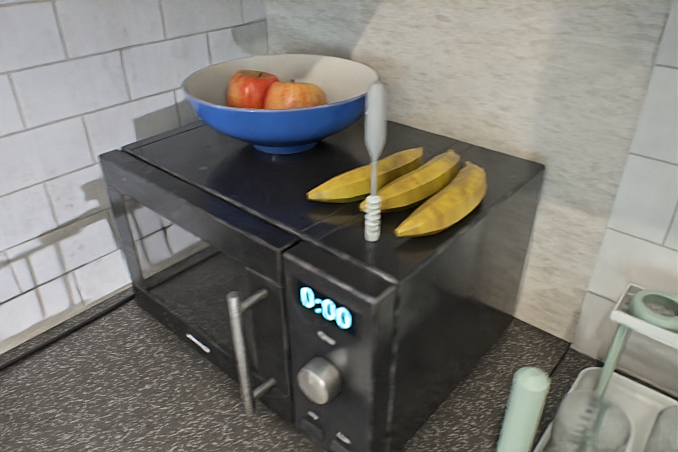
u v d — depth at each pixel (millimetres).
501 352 747
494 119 704
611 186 637
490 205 560
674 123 556
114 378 710
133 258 748
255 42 911
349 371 494
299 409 593
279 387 604
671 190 584
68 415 658
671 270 618
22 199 704
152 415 658
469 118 729
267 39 932
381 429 533
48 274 768
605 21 570
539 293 766
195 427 642
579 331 735
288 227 525
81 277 811
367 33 785
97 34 705
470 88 710
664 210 597
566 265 719
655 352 672
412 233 492
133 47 749
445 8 687
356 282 450
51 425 645
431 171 558
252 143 643
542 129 666
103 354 748
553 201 695
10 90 648
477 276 591
